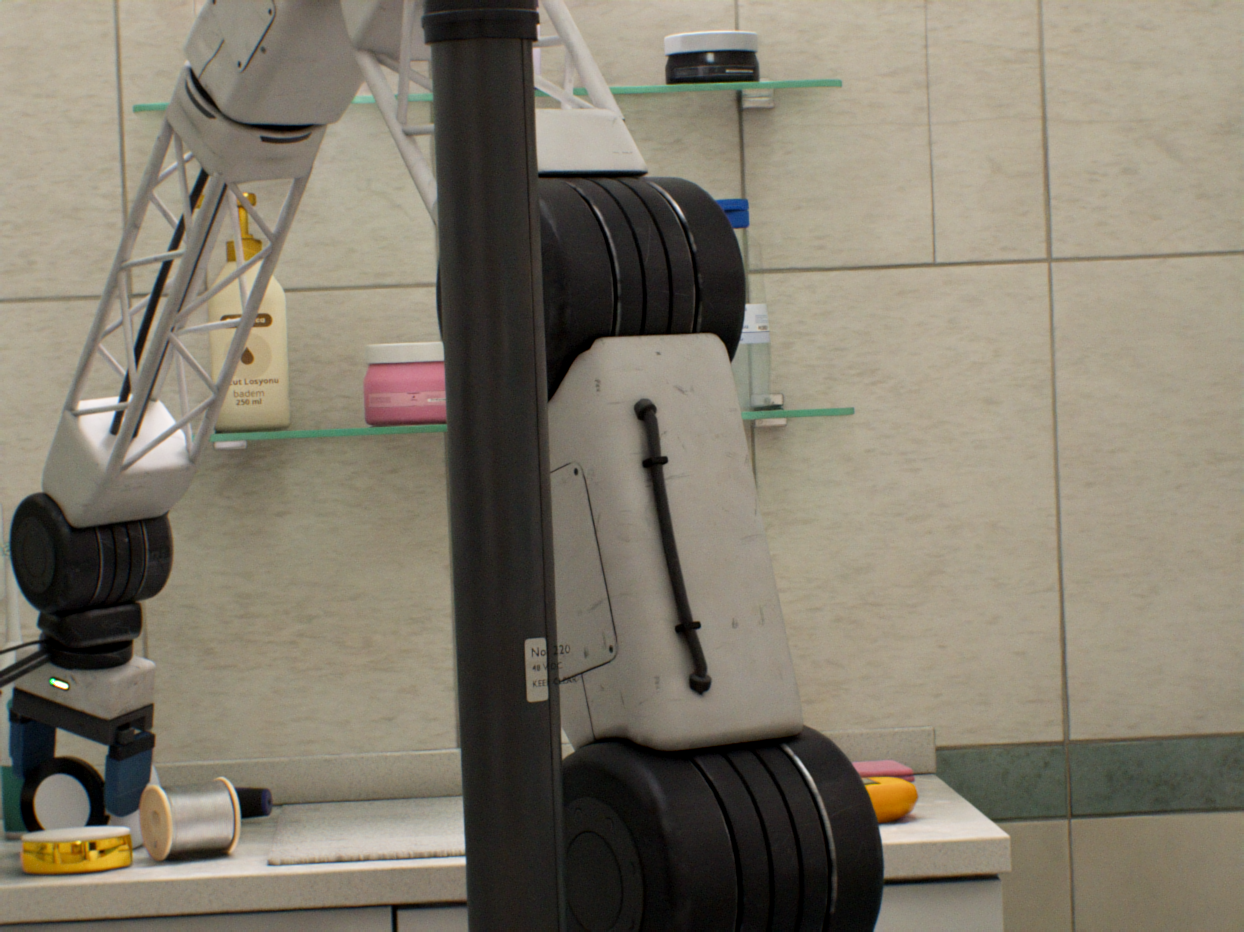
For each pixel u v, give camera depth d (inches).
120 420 97.56
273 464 111.83
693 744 75.08
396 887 97.97
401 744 112.42
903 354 113.06
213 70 89.41
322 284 111.72
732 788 74.57
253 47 87.66
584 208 76.91
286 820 106.95
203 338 111.54
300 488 111.92
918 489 113.25
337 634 112.16
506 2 68.47
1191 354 113.69
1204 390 113.76
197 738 111.98
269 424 108.21
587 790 75.26
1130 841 114.14
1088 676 113.85
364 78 83.48
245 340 95.72
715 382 77.77
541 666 69.20
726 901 73.55
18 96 110.87
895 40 112.68
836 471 113.05
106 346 111.35
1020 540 113.54
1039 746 113.86
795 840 74.84
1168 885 114.28
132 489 97.35
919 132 112.84
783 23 112.41
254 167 90.87
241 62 88.21
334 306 111.79
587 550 75.91
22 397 111.23
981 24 112.84
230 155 90.20
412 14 81.86
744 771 75.12
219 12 89.00
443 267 69.23
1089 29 113.10
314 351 111.79
